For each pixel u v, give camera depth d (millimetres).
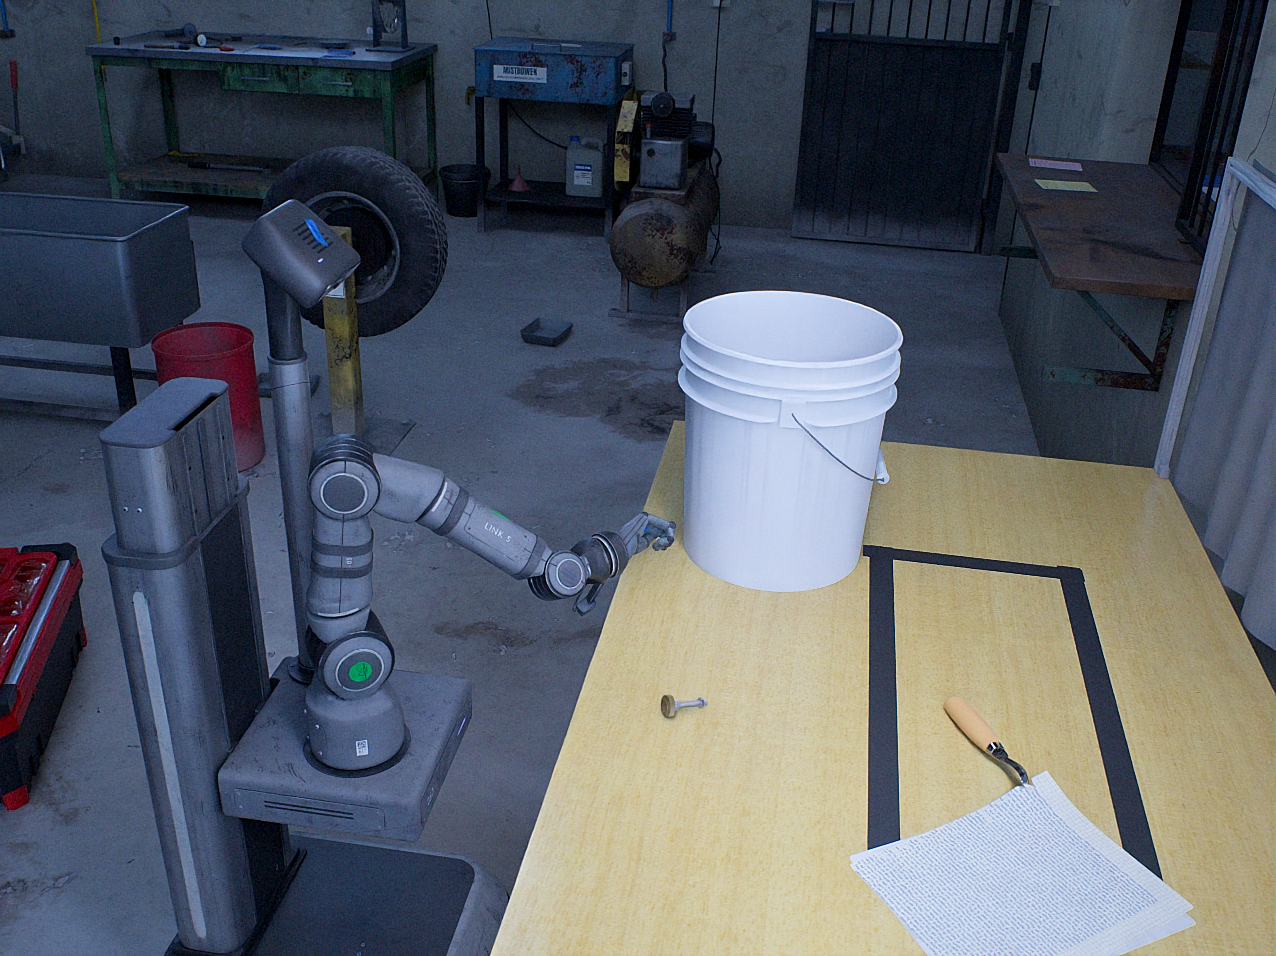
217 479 1598
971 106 5951
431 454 3946
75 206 3957
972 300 5576
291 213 1565
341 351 3841
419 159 6711
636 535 1719
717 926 1198
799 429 1632
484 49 5853
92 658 2892
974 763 1432
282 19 6493
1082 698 1553
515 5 6262
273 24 6513
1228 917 1226
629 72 5921
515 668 2923
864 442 1687
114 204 3931
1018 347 4782
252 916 1838
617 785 1378
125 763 2564
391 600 3168
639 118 5364
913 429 4257
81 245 3573
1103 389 3296
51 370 4467
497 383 4495
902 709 1521
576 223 6508
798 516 1699
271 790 1655
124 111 6872
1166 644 1670
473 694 2826
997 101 6074
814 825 1331
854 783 1395
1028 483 2101
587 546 1660
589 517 3606
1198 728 1504
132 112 6867
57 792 2475
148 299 3712
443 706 1809
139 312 3670
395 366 4610
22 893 2229
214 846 1709
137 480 1458
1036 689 1567
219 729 1665
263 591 3184
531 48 5854
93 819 2411
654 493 2019
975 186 6116
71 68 6810
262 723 1757
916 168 6126
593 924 1195
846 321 1828
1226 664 1631
